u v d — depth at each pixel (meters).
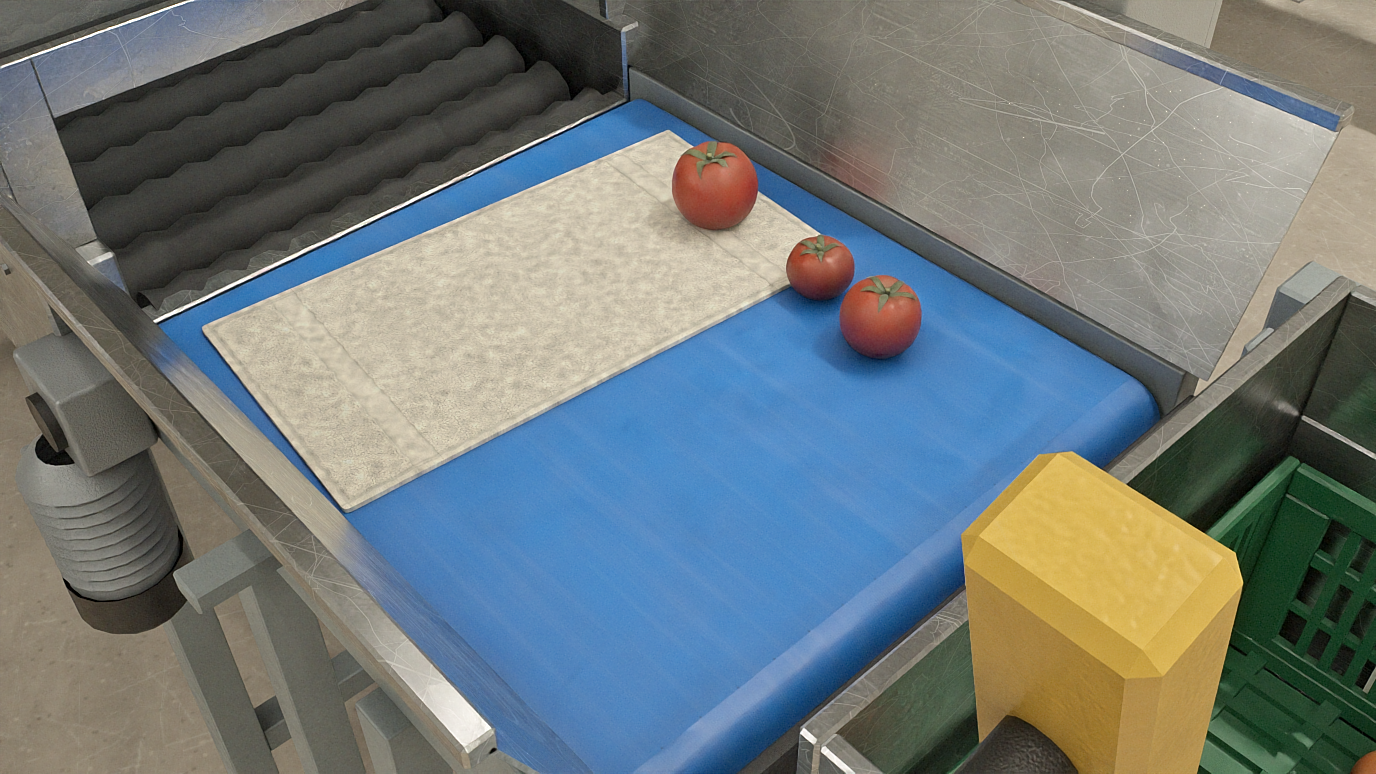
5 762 1.824
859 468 0.920
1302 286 0.890
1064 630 0.163
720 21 1.209
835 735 0.569
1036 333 1.021
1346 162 2.834
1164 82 0.943
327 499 0.908
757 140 1.196
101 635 1.980
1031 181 1.019
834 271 1.025
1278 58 3.163
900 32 1.084
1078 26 0.980
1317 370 0.825
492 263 1.093
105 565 1.087
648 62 1.274
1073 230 0.999
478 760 0.536
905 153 1.091
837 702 0.581
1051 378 0.984
